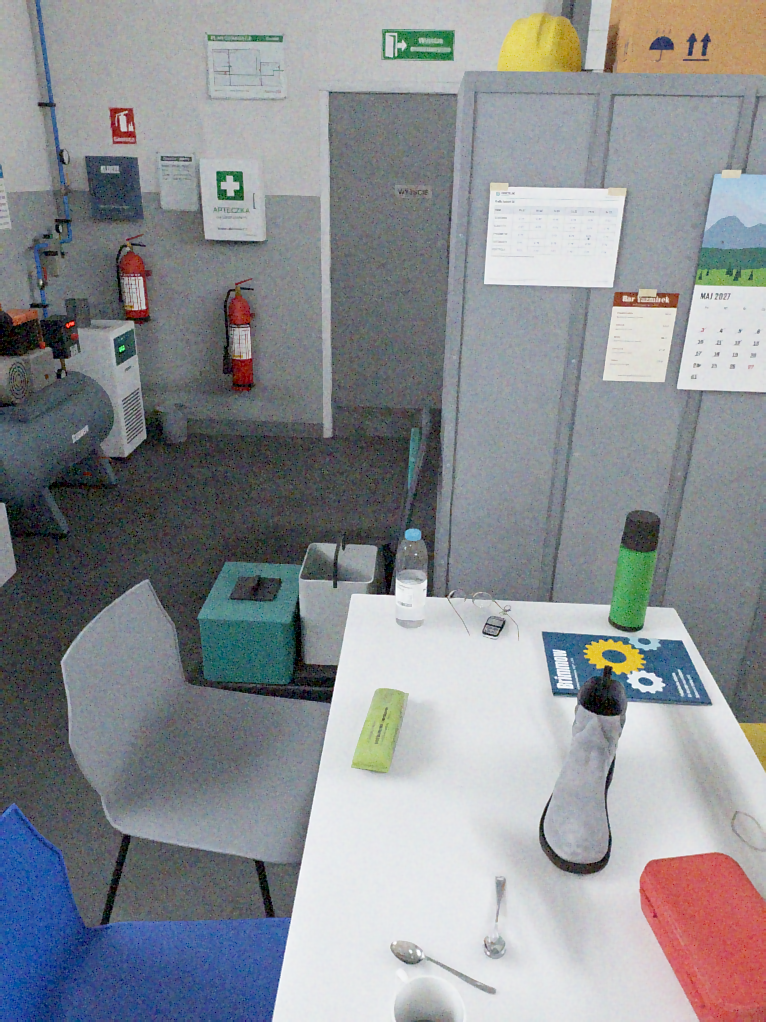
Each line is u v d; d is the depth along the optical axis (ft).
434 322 15.804
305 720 5.922
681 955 3.062
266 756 5.632
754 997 2.839
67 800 7.155
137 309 15.432
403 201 14.905
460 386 6.243
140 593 5.616
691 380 6.103
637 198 5.609
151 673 5.783
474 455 6.474
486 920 3.375
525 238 5.744
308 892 3.488
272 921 4.304
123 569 11.235
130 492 13.863
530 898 3.481
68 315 13.296
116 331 14.493
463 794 4.052
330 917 3.374
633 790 4.102
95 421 13.151
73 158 14.870
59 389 12.168
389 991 3.076
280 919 4.310
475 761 4.280
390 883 3.540
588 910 3.431
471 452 6.465
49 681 8.785
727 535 6.642
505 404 6.283
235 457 15.626
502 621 5.485
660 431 6.303
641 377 6.127
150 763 5.496
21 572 11.096
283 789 5.330
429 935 3.304
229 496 13.783
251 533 12.415
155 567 11.309
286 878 6.418
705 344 5.984
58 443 11.856
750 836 3.832
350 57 13.930
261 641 7.544
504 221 5.704
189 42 13.974
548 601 6.984
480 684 4.921
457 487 6.600
